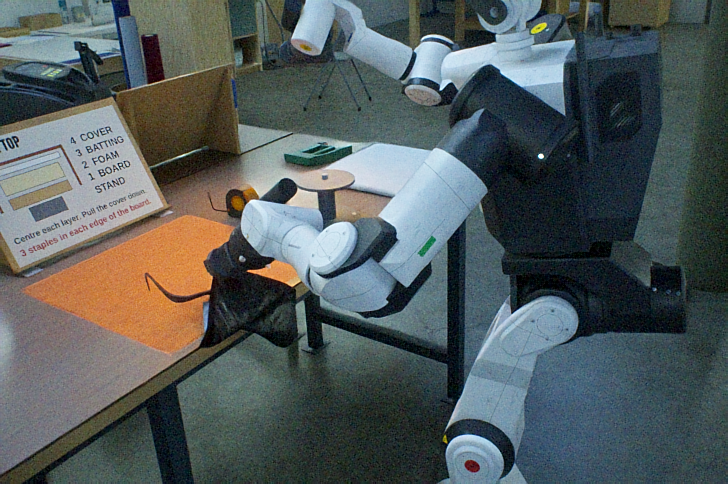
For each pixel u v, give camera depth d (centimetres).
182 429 138.4
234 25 755.0
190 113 228.1
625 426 234.7
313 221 116.5
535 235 112.5
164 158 232.6
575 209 107.6
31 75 299.9
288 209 115.2
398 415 245.1
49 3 648.2
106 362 128.7
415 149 227.8
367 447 231.2
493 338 125.4
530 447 227.7
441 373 266.1
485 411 135.9
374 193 199.6
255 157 234.4
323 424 242.6
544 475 216.3
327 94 683.8
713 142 288.3
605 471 216.7
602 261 114.1
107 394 120.0
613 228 108.9
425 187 89.9
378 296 93.9
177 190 209.1
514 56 110.1
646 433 231.2
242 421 246.0
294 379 266.8
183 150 238.2
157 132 220.9
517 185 108.4
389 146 232.0
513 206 110.8
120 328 139.0
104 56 483.0
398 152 225.8
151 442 238.2
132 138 192.5
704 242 304.3
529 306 120.3
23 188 168.1
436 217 89.4
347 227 91.7
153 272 160.6
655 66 96.7
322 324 301.6
